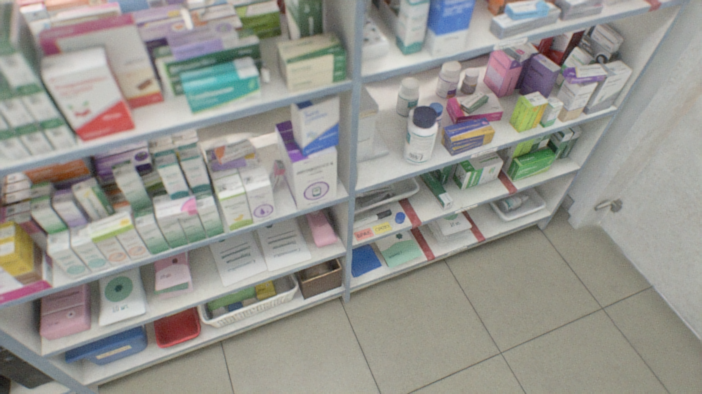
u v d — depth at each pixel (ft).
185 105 2.550
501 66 4.041
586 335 4.887
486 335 4.870
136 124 2.453
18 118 2.121
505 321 4.968
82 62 2.111
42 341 3.652
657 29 3.601
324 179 3.306
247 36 2.554
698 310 4.781
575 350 4.787
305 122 2.855
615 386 4.573
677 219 4.702
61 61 2.113
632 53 3.859
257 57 2.595
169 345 4.308
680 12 3.425
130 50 2.275
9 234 2.761
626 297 5.163
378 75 2.739
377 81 4.337
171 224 3.040
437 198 4.432
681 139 4.416
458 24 2.699
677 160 4.516
